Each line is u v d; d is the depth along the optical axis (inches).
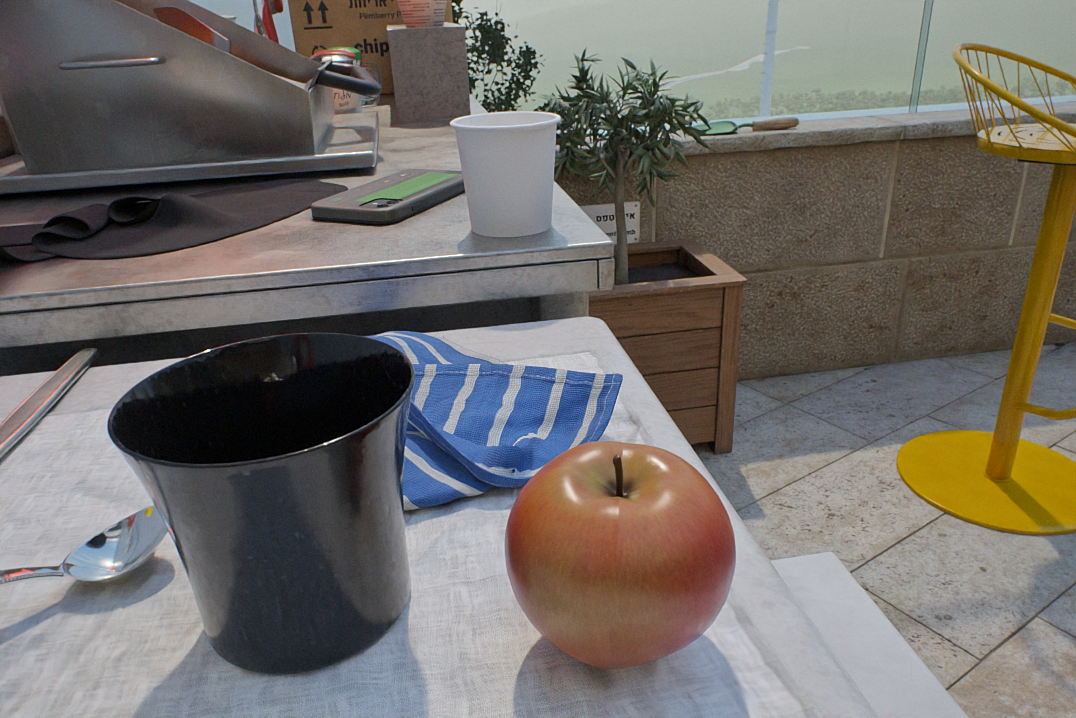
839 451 76.02
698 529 8.39
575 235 21.95
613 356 18.23
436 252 21.00
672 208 81.02
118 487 13.92
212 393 10.71
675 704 9.15
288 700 9.43
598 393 14.75
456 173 28.43
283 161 30.72
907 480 70.38
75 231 23.14
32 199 29.65
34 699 9.62
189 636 10.48
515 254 20.92
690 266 79.53
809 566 12.42
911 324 91.77
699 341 71.26
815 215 84.10
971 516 65.25
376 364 10.77
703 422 74.87
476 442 14.44
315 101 32.11
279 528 8.62
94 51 28.39
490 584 11.18
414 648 10.11
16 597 11.35
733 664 9.66
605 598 8.10
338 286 20.45
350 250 21.52
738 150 78.88
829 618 11.38
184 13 32.98
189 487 8.20
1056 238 60.57
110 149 29.77
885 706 9.95
